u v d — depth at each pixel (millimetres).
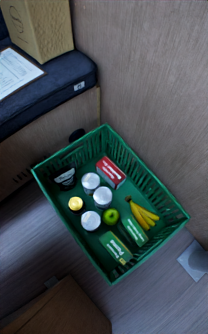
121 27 384
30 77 507
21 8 388
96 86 655
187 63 320
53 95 529
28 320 239
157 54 364
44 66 544
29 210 807
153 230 770
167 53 341
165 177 685
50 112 594
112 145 783
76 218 787
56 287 462
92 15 423
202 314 626
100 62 556
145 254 583
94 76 580
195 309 638
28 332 210
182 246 753
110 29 416
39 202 823
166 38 316
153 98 476
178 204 590
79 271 711
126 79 514
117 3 334
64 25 485
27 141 626
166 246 754
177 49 315
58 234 770
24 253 731
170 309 644
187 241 761
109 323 598
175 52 324
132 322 626
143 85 473
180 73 351
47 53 534
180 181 614
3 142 547
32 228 776
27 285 677
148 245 665
